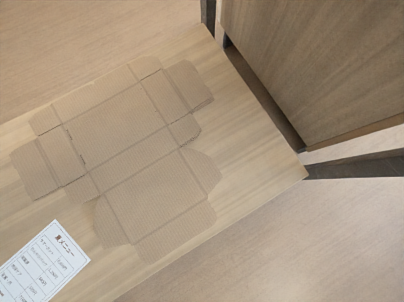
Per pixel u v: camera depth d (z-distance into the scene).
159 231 0.485
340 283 0.620
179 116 0.535
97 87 0.550
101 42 0.764
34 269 0.479
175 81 0.553
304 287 0.617
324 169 0.447
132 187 0.503
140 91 0.548
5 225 0.497
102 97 0.545
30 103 0.721
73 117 0.535
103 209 0.494
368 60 0.322
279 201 0.662
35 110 0.548
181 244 0.480
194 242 0.489
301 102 0.522
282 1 0.407
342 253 0.634
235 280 0.620
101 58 0.752
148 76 0.556
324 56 0.387
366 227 0.648
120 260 0.482
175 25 0.777
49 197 0.508
